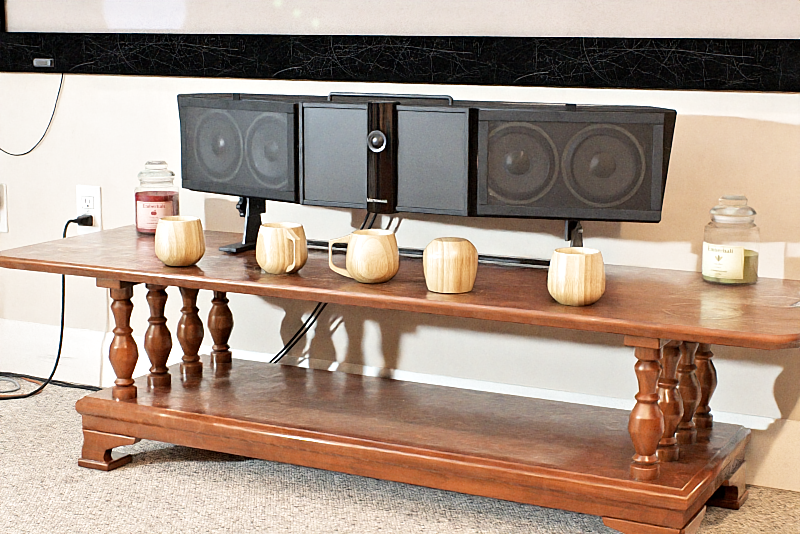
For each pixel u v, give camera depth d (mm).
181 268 2487
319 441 2373
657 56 2473
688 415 2321
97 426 2601
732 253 2325
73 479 2555
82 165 3149
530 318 2141
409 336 2834
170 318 3102
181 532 2292
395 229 2812
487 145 2376
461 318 2775
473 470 2246
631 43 2496
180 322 2759
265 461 2663
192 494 2476
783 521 2354
